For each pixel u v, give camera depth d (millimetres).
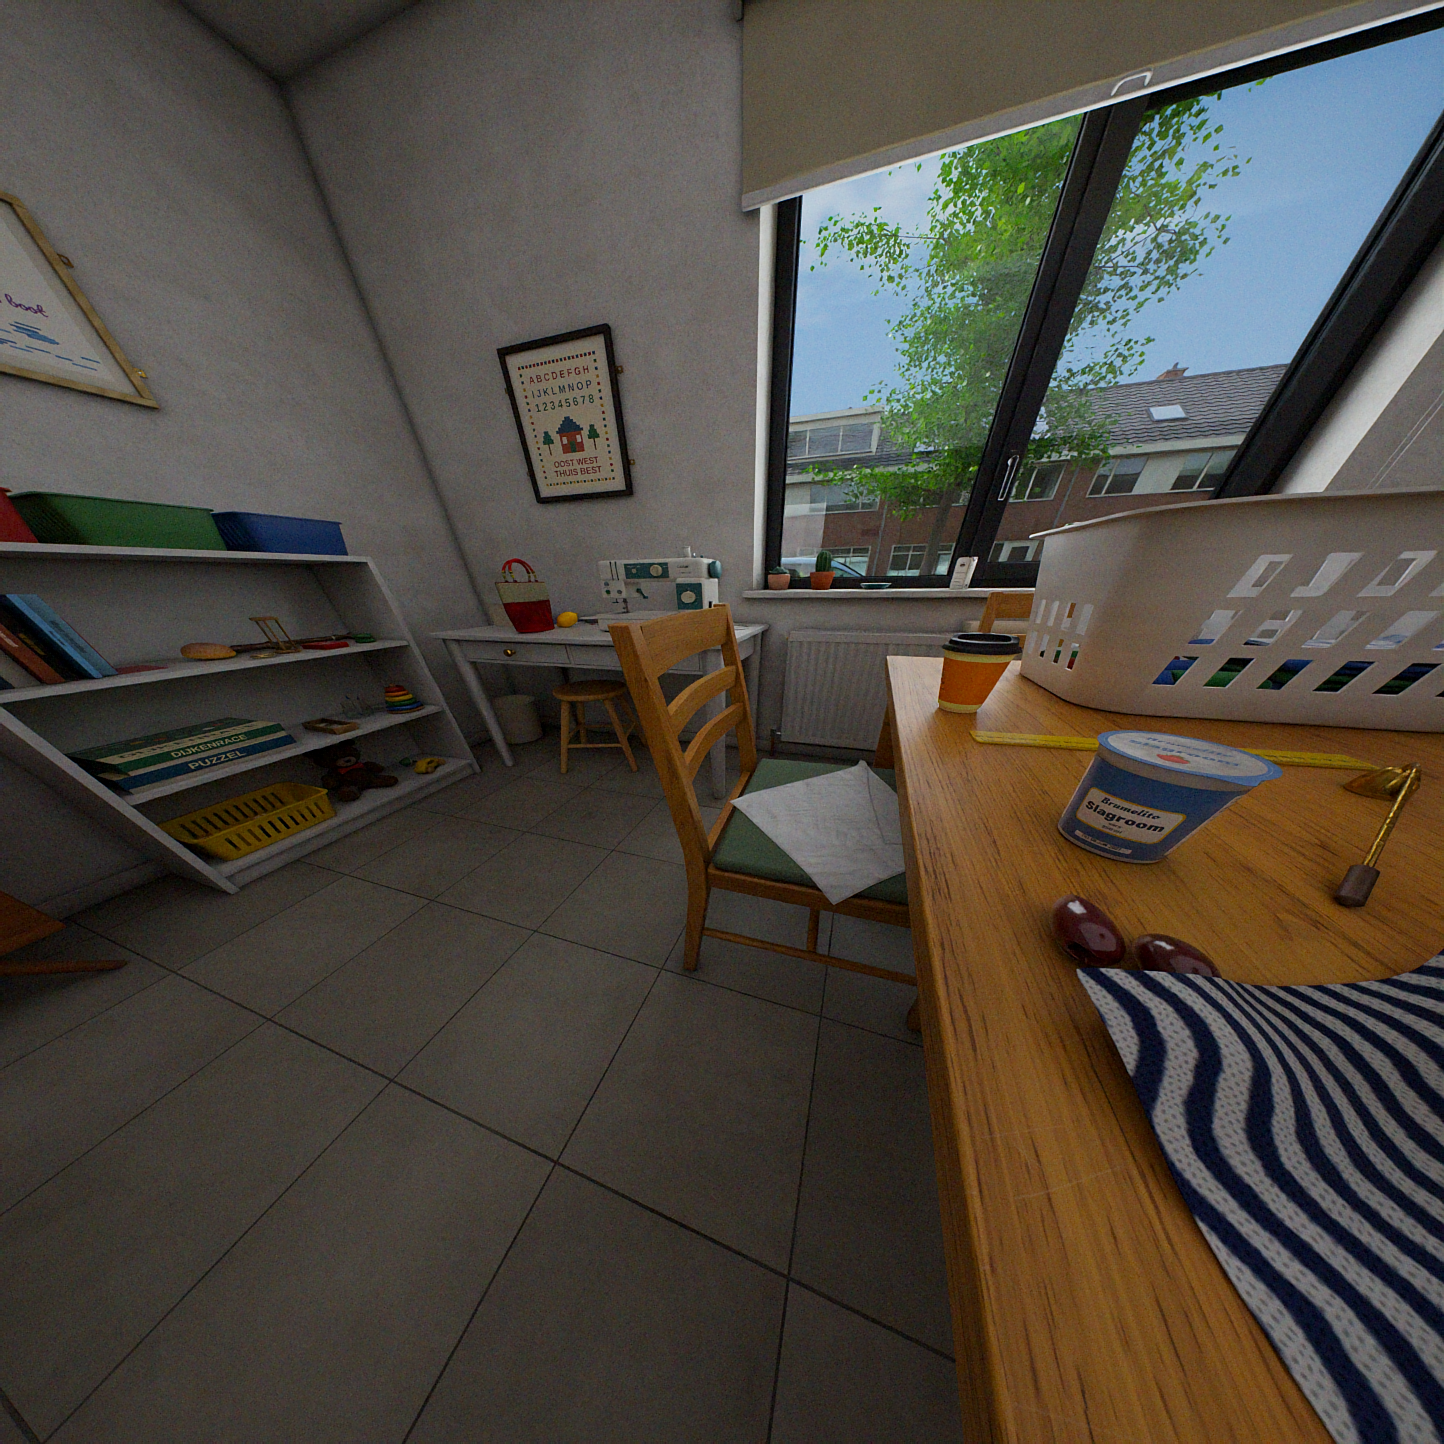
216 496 1083
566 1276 461
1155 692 448
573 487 1427
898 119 805
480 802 1461
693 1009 746
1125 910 200
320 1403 391
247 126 1021
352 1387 399
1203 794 193
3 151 765
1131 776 208
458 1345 420
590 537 1527
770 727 1794
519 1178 537
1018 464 1160
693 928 708
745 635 1234
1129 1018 132
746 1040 694
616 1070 654
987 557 1310
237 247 1040
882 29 755
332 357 1247
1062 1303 92
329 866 1140
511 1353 415
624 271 1068
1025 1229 103
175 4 900
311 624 1301
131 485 959
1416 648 363
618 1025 721
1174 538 366
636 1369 406
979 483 1224
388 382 1392
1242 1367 85
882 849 588
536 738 2033
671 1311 438
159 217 929
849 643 1377
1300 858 234
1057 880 220
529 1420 382
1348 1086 127
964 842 253
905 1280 455
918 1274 459
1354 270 854
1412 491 288
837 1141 568
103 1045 702
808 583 1542
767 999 761
